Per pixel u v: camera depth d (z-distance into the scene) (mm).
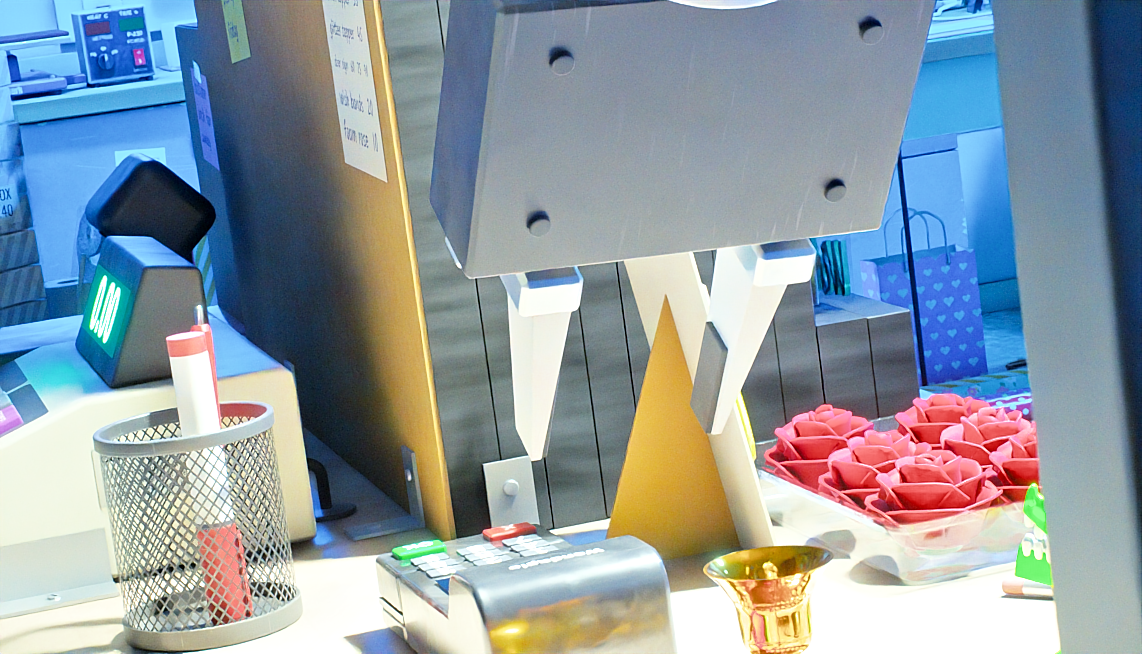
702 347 787
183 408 1243
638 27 673
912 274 4561
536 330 737
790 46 693
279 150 1646
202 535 1252
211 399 1245
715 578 940
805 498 1377
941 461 1215
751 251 747
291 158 1612
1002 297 6913
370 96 1364
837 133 718
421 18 1327
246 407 1291
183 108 5665
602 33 671
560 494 1378
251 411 1289
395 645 1207
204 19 1835
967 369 4808
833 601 1186
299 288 1663
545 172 694
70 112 5582
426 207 1340
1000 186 6883
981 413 1290
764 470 1407
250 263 1830
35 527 1372
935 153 6147
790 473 1324
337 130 1463
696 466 1289
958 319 4793
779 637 943
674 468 1286
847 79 707
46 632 1311
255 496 1303
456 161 704
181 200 1792
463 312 1352
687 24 678
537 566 1084
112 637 1285
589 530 1369
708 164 710
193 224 1797
